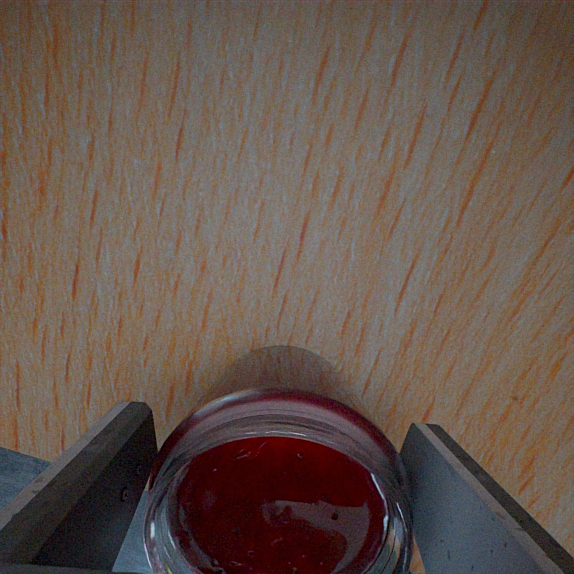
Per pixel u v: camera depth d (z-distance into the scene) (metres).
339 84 0.119
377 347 0.151
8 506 0.052
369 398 0.161
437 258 0.136
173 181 0.134
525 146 0.121
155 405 0.171
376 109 0.120
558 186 0.124
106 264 0.147
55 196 0.139
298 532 0.092
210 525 0.094
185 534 0.095
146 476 0.092
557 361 0.147
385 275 0.140
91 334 0.160
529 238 0.131
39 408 0.177
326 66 0.117
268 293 0.146
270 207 0.134
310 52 0.116
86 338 0.161
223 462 0.086
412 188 0.128
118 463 0.073
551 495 0.172
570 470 0.166
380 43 0.114
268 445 0.083
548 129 0.119
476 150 0.122
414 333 0.148
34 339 0.163
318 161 0.127
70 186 0.137
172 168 0.132
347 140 0.124
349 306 0.146
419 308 0.144
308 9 0.112
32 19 0.119
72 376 0.169
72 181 0.136
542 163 0.122
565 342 0.144
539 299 0.139
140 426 0.084
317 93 0.120
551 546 0.052
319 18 0.113
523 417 0.158
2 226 0.145
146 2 0.115
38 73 0.124
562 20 0.108
